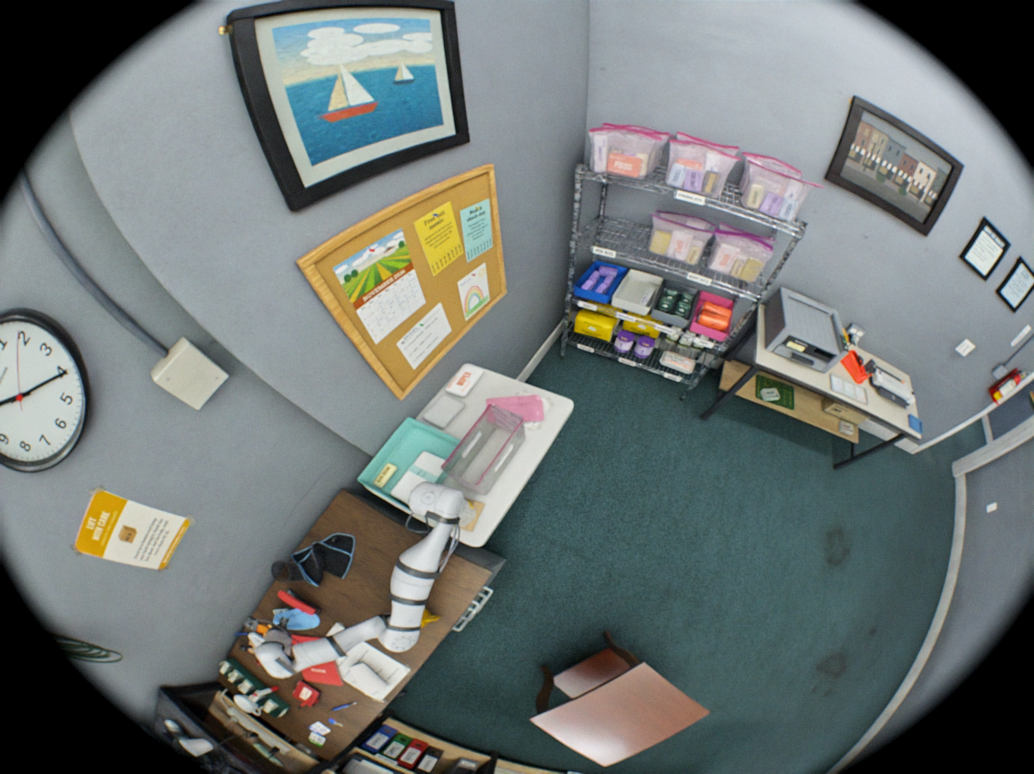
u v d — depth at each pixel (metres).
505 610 1.281
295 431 0.733
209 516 0.517
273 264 0.441
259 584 0.701
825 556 1.253
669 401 1.978
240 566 0.622
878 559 1.126
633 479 1.688
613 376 2.105
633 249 1.647
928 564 0.922
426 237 0.736
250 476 0.627
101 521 0.229
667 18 0.419
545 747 0.696
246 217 0.346
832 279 1.146
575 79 0.795
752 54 0.435
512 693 0.968
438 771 0.475
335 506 0.927
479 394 1.195
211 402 0.483
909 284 0.856
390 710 0.829
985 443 1.348
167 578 0.370
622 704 0.576
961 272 0.569
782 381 1.789
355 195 0.505
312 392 0.664
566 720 0.545
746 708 0.697
